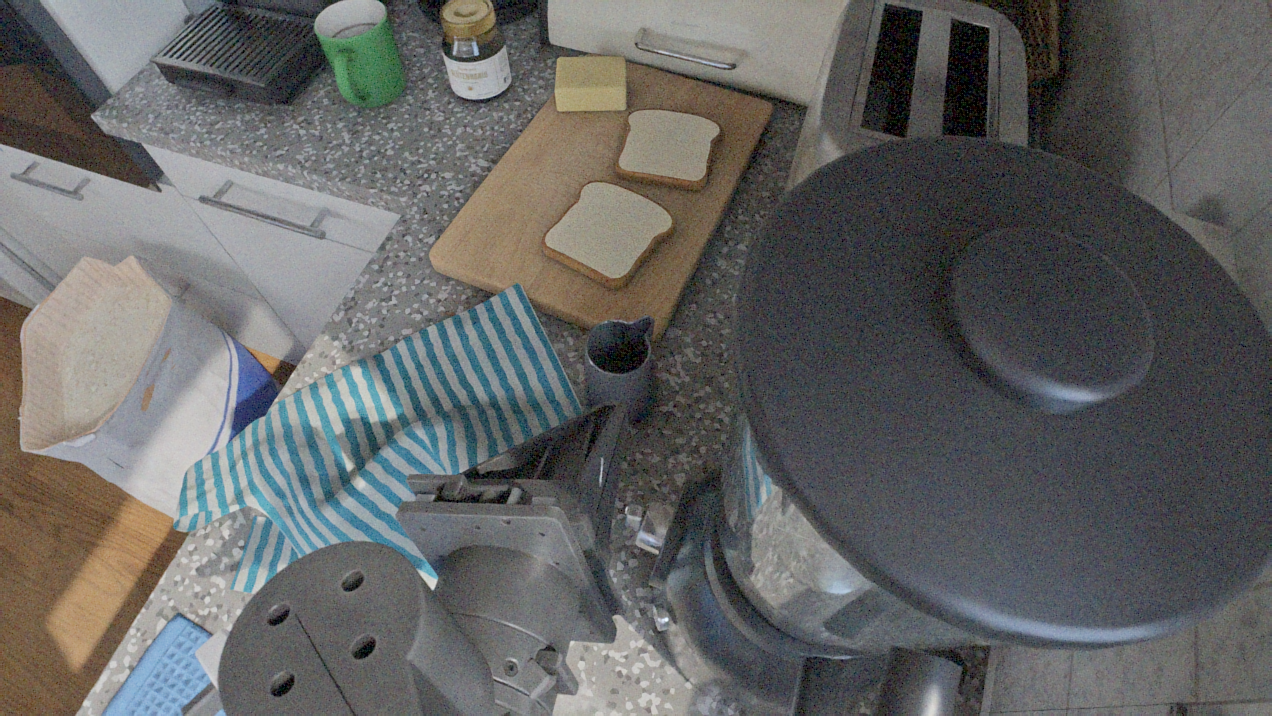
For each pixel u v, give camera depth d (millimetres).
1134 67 512
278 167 700
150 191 946
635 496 517
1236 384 150
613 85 676
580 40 765
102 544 1392
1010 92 469
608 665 457
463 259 605
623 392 499
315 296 1057
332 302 1052
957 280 150
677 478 524
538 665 240
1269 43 342
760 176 681
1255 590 251
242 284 1137
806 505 142
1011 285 147
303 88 744
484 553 266
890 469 140
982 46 519
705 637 354
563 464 333
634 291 586
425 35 808
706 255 631
